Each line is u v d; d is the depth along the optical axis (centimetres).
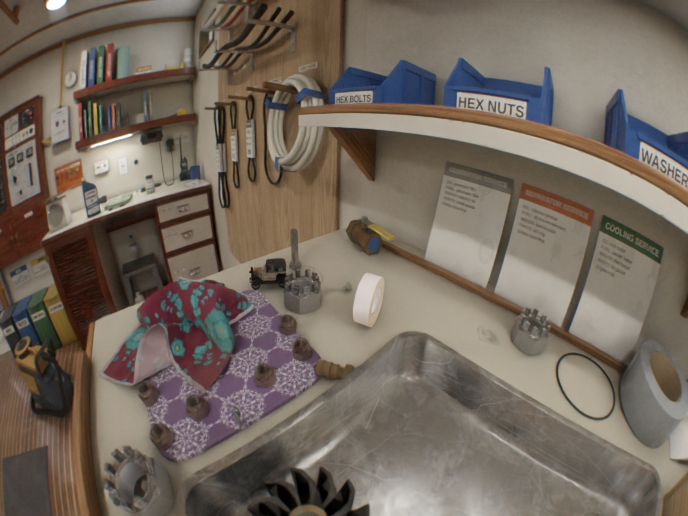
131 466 11.0
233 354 24.6
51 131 84.2
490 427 17.7
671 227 12.9
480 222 36.5
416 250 48.4
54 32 48.8
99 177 131.9
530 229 30.8
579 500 9.1
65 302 97.3
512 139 18.5
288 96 63.2
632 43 10.4
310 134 55.4
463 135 22.1
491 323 30.2
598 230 23.3
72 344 113.7
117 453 10.3
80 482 7.5
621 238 20.2
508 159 32.0
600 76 17.0
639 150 10.0
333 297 35.0
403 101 32.3
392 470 15.8
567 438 12.4
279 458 14.8
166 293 25.4
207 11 115.8
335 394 17.6
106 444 12.7
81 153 114.4
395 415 20.1
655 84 9.7
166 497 10.6
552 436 13.5
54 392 64.4
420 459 16.4
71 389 79.1
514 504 11.5
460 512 12.2
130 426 15.3
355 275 40.1
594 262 23.6
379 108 28.6
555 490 11.0
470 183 37.3
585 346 23.2
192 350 23.9
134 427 15.4
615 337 20.5
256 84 80.7
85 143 103.1
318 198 68.7
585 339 24.2
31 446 38.0
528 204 30.8
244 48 67.5
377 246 45.9
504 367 23.8
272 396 20.9
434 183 43.0
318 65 55.7
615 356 20.1
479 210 36.5
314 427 16.6
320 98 53.4
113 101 121.4
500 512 11.4
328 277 39.3
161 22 122.2
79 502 6.1
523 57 25.0
